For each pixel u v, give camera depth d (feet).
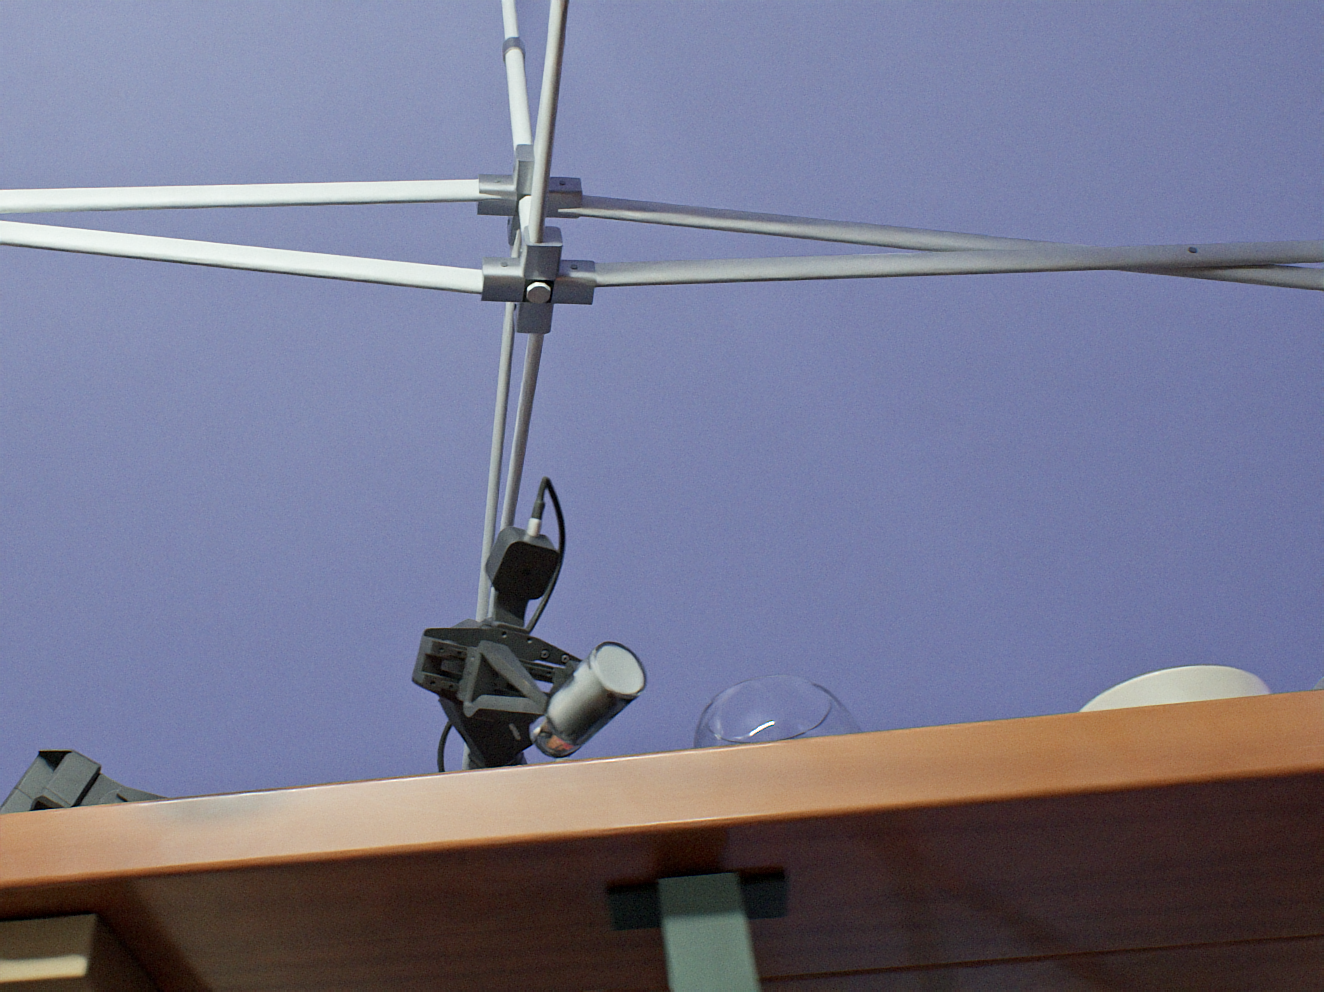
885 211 7.886
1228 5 6.393
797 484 9.120
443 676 2.954
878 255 5.588
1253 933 1.444
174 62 7.888
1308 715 1.238
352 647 9.494
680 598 9.464
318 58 8.052
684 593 9.447
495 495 6.946
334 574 9.202
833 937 1.433
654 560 9.331
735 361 8.765
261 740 9.910
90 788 2.701
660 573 9.376
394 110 8.214
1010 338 8.061
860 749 1.284
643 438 8.939
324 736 9.905
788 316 8.645
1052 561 9.089
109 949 1.369
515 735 3.392
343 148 8.212
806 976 1.514
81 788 2.679
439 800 1.314
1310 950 1.480
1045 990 1.549
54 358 8.436
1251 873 1.340
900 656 9.717
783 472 9.077
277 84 8.034
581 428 8.909
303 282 8.418
